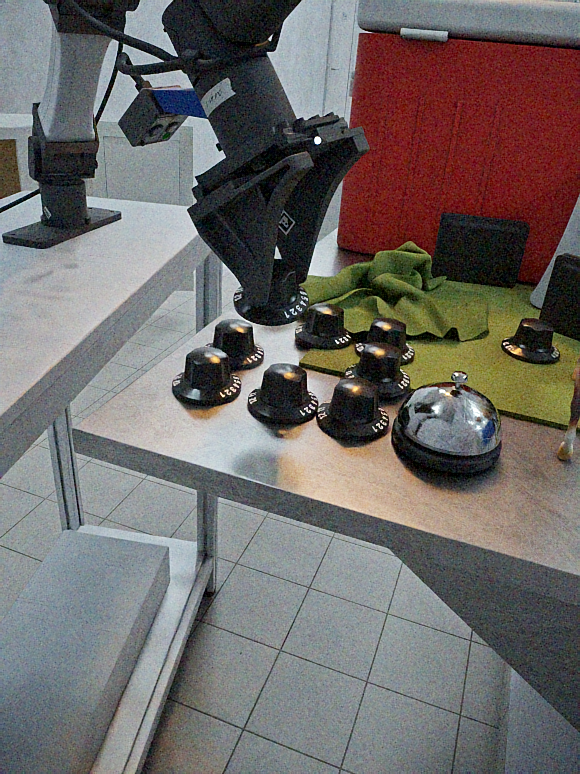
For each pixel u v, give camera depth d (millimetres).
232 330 565
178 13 393
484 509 416
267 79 404
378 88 817
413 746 1182
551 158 782
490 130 792
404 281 739
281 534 1683
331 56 6954
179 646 1186
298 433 482
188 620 1241
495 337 671
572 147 768
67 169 817
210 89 404
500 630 593
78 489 1404
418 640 1405
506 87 764
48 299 652
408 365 594
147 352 2595
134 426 473
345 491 422
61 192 837
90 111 742
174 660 1157
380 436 487
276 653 1348
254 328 654
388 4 769
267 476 431
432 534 392
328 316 609
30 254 779
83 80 690
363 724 1216
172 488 1821
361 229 910
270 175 383
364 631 1417
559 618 563
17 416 477
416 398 463
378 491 425
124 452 457
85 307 640
